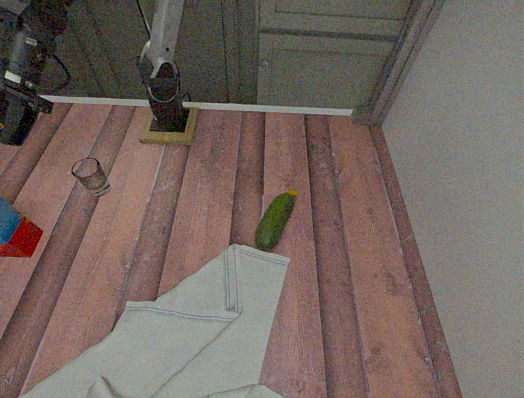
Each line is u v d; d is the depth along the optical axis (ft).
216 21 4.903
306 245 1.897
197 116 2.524
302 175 2.224
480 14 1.449
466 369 1.438
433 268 1.736
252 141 2.410
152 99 2.136
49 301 1.655
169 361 1.474
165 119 2.275
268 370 1.497
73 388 1.413
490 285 1.316
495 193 1.310
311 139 2.444
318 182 2.190
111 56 5.598
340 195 2.129
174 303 1.636
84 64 5.699
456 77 1.606
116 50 5.490
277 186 2.158
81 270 1.760
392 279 1.786
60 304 1.647
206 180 2.170
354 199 2.113
